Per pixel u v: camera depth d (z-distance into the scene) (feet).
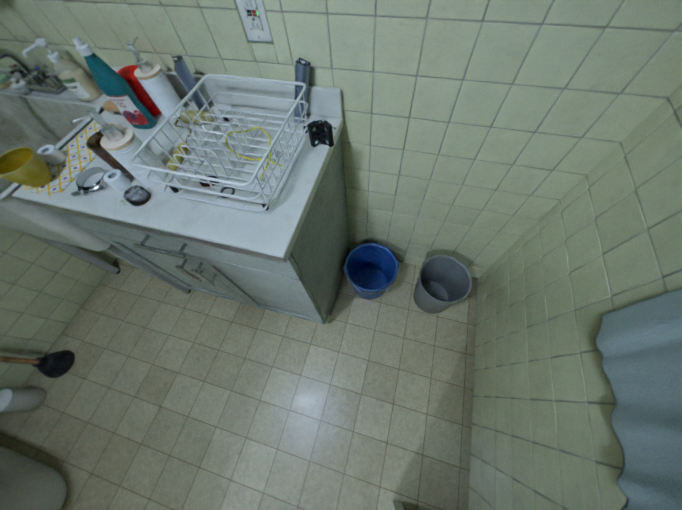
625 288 1.791
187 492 3.490
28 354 4.244
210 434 3.786
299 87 2.251
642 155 1.881
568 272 2.382
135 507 3.447
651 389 1.263
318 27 1.969
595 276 2.067
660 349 1.264
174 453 3.703
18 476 3.322
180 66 2.297
